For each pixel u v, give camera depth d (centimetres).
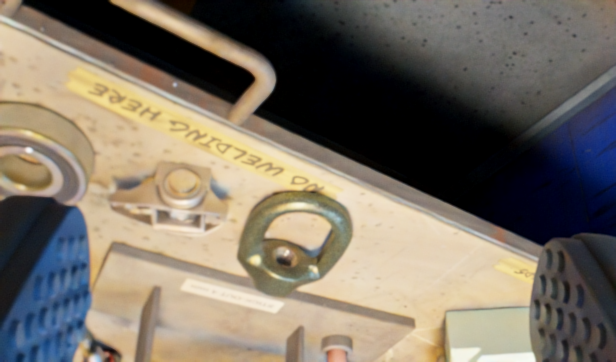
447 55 160.2
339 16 148.6
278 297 50.7
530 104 175.1
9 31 31.4
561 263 9.9
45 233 7.8
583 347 9.0
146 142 38.5
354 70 160.6
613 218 154.1
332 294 53.0
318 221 45.8
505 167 186.8
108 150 38.7
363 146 180.5
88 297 9.2
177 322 52.3
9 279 6.9
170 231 40.3
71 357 8.6
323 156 42.7
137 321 51.8
